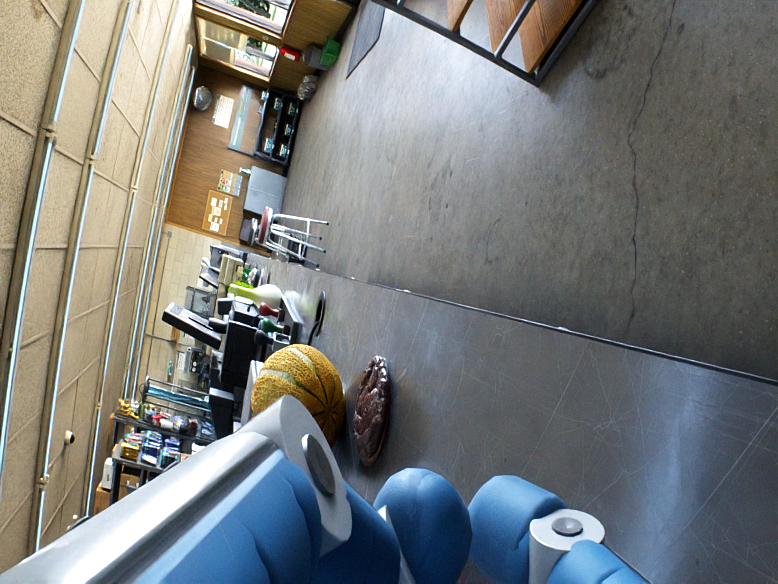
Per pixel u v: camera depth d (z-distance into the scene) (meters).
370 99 5.302
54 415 4.493
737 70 1.248
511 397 0.365
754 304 1.111
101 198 5.030
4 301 2.943
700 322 1.257
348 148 5.864
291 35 8.600
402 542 0.088
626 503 0.247
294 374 0.679
